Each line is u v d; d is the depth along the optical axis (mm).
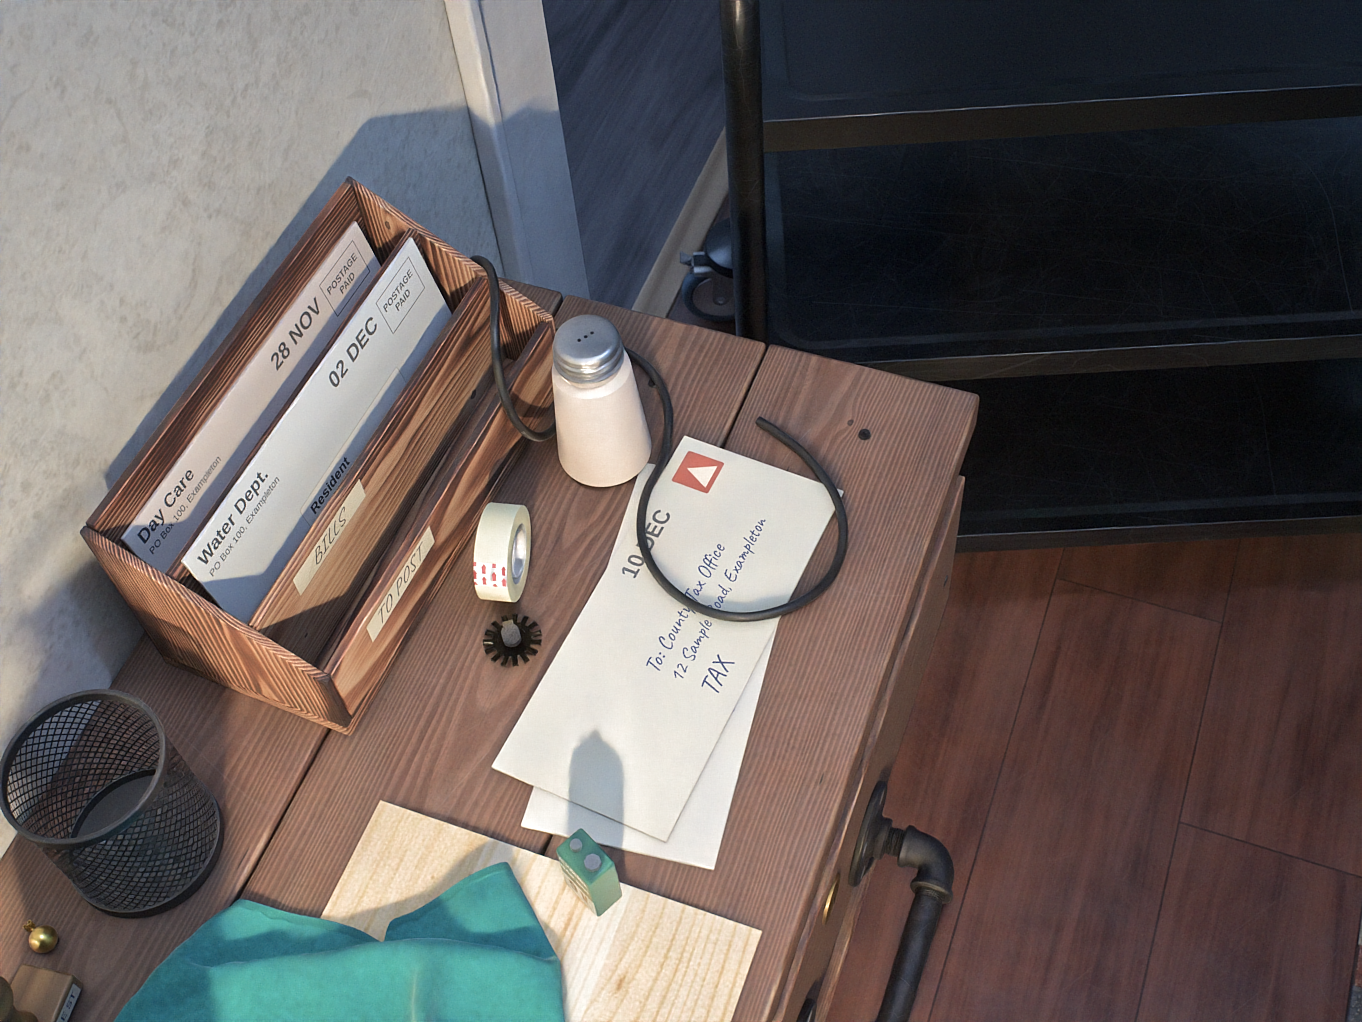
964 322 1448
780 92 1206
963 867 1676
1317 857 1658
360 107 1017
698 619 908
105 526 819
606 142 2327
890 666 908
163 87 823
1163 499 1664
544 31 1218
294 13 919
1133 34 1231
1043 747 1747
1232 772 1717
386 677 906
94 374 830
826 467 968
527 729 876
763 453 977
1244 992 1586
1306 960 1599
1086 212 1516
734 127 1176
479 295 956
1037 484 1685
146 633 890
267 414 912
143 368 869
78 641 878
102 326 826
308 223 993
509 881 820
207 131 869
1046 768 1733
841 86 1218
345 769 875
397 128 1070
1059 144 1570
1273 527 1641
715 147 2300
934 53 1233
